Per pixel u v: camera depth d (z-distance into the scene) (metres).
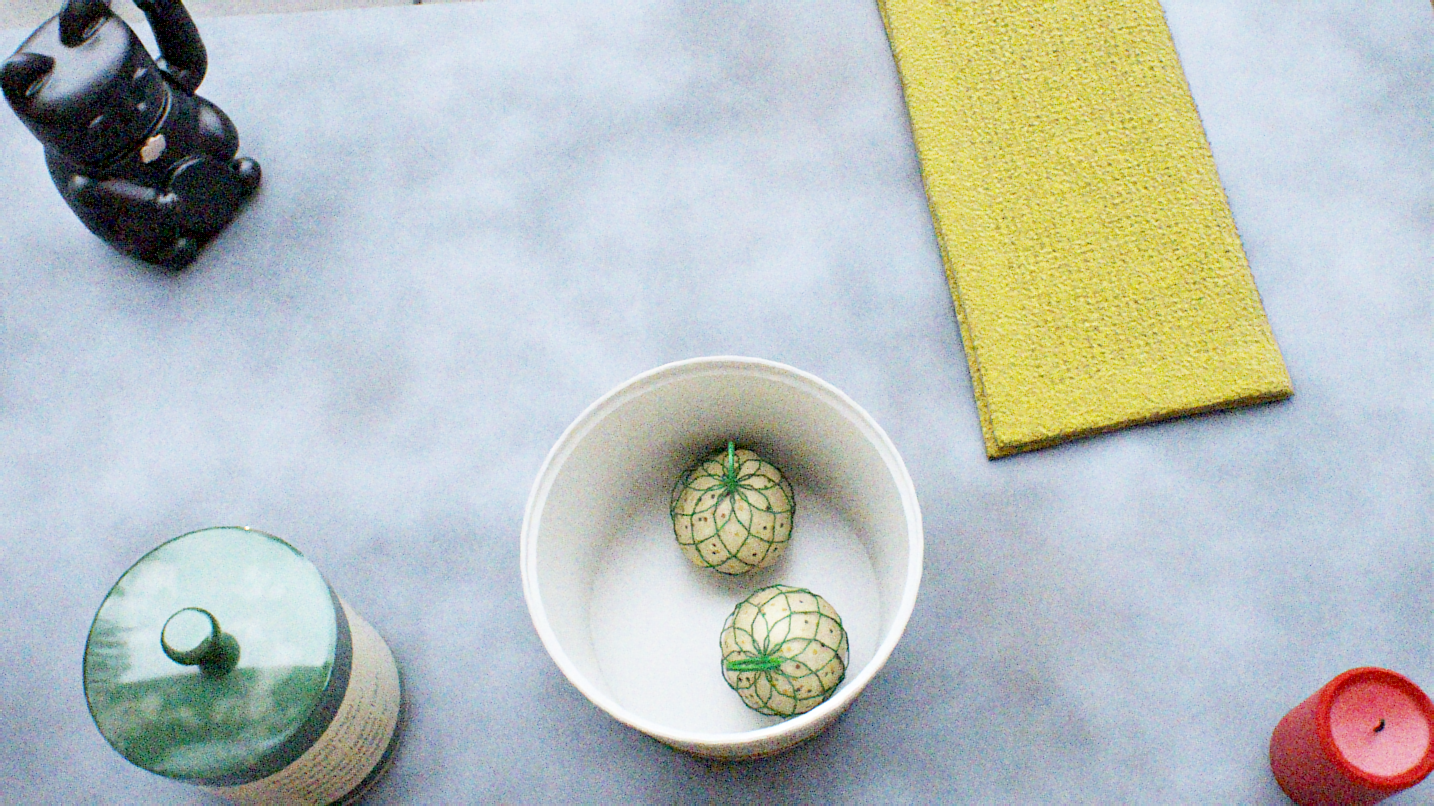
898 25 0.842
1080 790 0.686
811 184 0.817
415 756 0.708
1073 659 0.710
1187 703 0.699
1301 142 0.812
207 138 0.792
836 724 0.704
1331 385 0.756
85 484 0.771
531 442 0.767
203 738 0.588
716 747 0.633
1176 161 0.800
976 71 0.829
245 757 0.584
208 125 0.791
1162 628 0.713
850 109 0.835
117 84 0.718
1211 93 0.827
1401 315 0.769
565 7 0.872
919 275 0.793
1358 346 0.764
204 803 0.705
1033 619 0.718
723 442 0.724
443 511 0.755
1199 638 0.710
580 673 0.621
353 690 0.632
